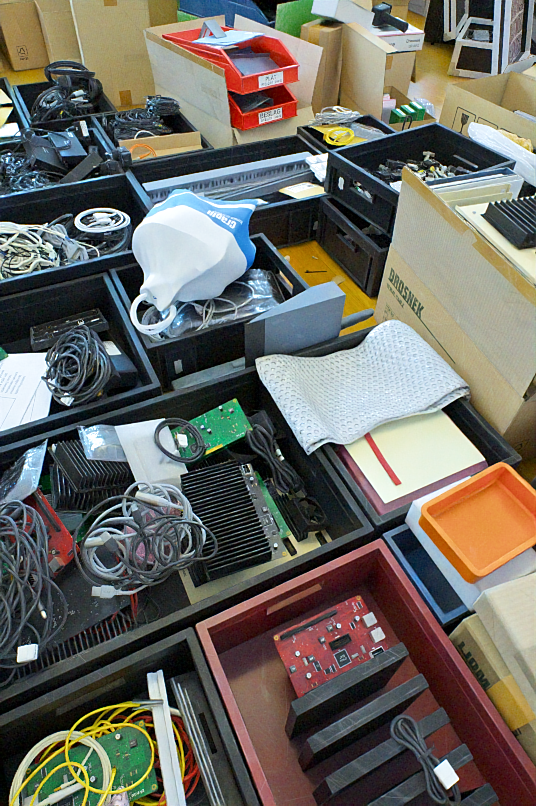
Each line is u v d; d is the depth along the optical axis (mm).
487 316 925
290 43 1904
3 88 2064
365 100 1996
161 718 681
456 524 763
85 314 1258
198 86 1801
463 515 773
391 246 1195
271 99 1867
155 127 1811
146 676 728
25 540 711
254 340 1002
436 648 716
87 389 1014
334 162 1399
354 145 1428
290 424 929
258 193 1554
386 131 1823
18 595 667
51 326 1238
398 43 2178
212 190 1599
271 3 2320
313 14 2083
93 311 1251
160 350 1075
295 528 935
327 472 872
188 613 715
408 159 1573
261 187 1549
